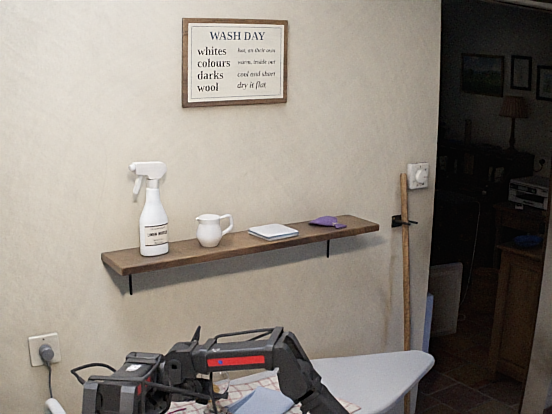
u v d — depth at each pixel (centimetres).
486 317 480.2
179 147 186.8
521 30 512.3
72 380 182.3
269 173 204.6
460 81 572.4
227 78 189.0
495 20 532.3
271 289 213.7
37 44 159.0
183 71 181.3
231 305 206.7
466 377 390.3
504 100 512.9
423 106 233.9
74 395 183.5
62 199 171.3
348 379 203.1
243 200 201.5
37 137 164.2
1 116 157.9
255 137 199.4
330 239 202.9
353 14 209.6
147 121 180.0
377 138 225.0
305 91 205.7
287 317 219.5
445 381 386.3
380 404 187.9
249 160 199.9
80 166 172.2
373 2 213.0
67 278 176.2
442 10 578.2
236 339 210.3
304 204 214.0
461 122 580.4
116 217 180.7
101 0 165.6
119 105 174.7
